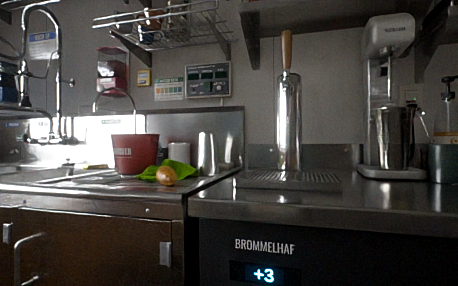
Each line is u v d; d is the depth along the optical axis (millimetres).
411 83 969
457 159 679
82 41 1388
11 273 703
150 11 990
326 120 1050
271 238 522
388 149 758
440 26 780
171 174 680
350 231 483
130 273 598
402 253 459
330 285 492
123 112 1289
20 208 692
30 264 682
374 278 471
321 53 1056
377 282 470
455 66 932
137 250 593
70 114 1382
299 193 579
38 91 1472
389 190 607
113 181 786
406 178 737
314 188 598
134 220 595
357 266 479
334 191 587
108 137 1293
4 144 1490
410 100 963
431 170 715
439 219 422
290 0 845
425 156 945
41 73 1466
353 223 456
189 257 588
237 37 1153
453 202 489
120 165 945
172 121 1196
